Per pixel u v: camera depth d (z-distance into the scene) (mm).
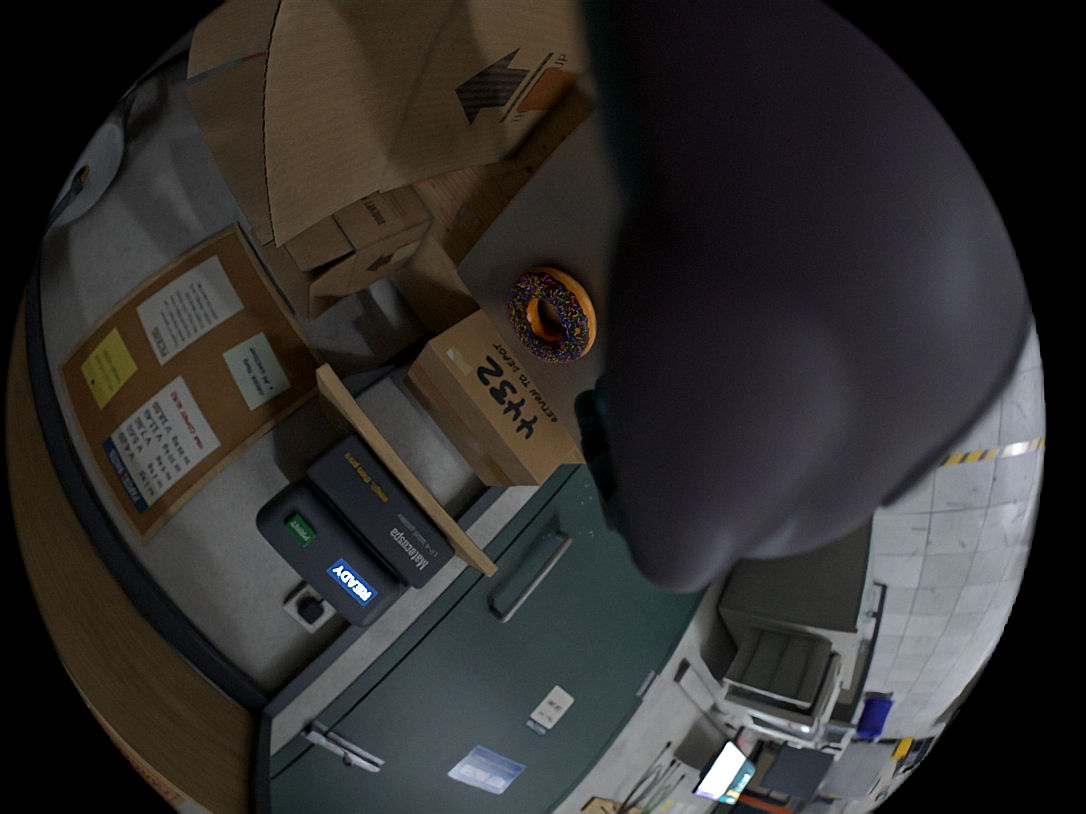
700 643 1126
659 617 993
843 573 878
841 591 835
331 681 499
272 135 101
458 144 227
